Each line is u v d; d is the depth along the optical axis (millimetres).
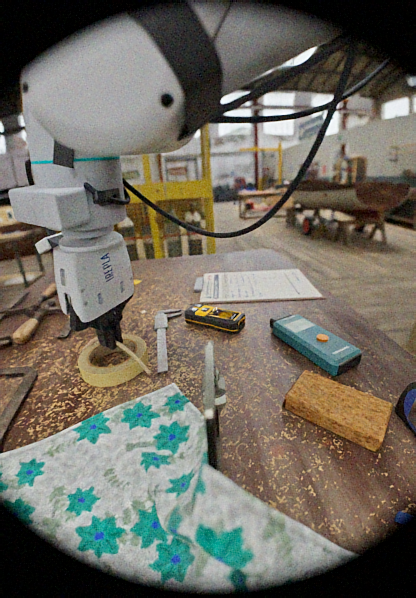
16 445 279
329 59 12736
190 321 532
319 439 277
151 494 225
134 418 316
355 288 2669
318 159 10150
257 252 1036
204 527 133
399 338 1795
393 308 2216
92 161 246
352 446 264
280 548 139
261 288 680
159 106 122
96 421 312
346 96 250
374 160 7029
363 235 5066
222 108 158
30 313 596
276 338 469
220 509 139
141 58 109
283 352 430
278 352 431
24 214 258
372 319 2070
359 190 3722
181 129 176
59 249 298
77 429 300
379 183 3711
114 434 294
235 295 648
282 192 7715
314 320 520
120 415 321
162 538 192
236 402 338
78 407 339
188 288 720
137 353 409
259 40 124
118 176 282
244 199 7687
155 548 184
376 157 6924
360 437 257
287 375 379
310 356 398
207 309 529
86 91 115
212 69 120
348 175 8384
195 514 140
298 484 233
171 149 251
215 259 977
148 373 386
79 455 267
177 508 171
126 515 210
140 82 115
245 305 601
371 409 277
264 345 452
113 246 331
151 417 317
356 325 492
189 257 1025
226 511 139
